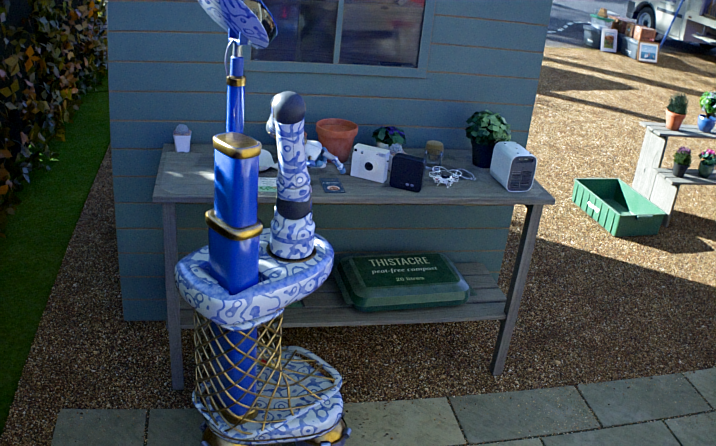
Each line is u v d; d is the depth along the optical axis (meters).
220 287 1.905
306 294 2.060
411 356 3.003
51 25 4.457
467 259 3.205
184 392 2.633
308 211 2.045
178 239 2.876
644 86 8.894
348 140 2.593
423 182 2.454
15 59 3.285
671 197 4.487
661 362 3.084
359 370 2.879
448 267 2.899
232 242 1.856
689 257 4.169
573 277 3.793
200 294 1.897
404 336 3.132
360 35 3.871
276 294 1.952
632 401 2.802
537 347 3.144
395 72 2.719
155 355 2.821
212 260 1.947
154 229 2.834
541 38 2.775
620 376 2.970
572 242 4.205
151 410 2.502
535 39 2.773
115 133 2.617
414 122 2.843
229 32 1.865
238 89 1.907
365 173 2.510
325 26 3.809
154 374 2.709
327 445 2.246
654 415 2.720
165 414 2.493
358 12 3.807
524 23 2.736
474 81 2.808
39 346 2.766
